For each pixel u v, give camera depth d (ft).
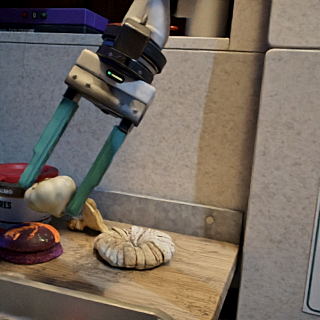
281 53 1.701
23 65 2.311
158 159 2.112
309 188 1.726
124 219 2.171
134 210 2.146
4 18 2.662
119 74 1.247
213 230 2.019
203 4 2.424
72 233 1.946
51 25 2.564
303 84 1.687
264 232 1.808
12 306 1.180
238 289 2.046
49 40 2.241
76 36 2.188
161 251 1.651
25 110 2.341
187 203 2.053
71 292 1.148
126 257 1.575
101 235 1.739
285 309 1.816
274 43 1.707
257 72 1.904
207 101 1.996
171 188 2.107
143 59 1.234
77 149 2.260
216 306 1.371
